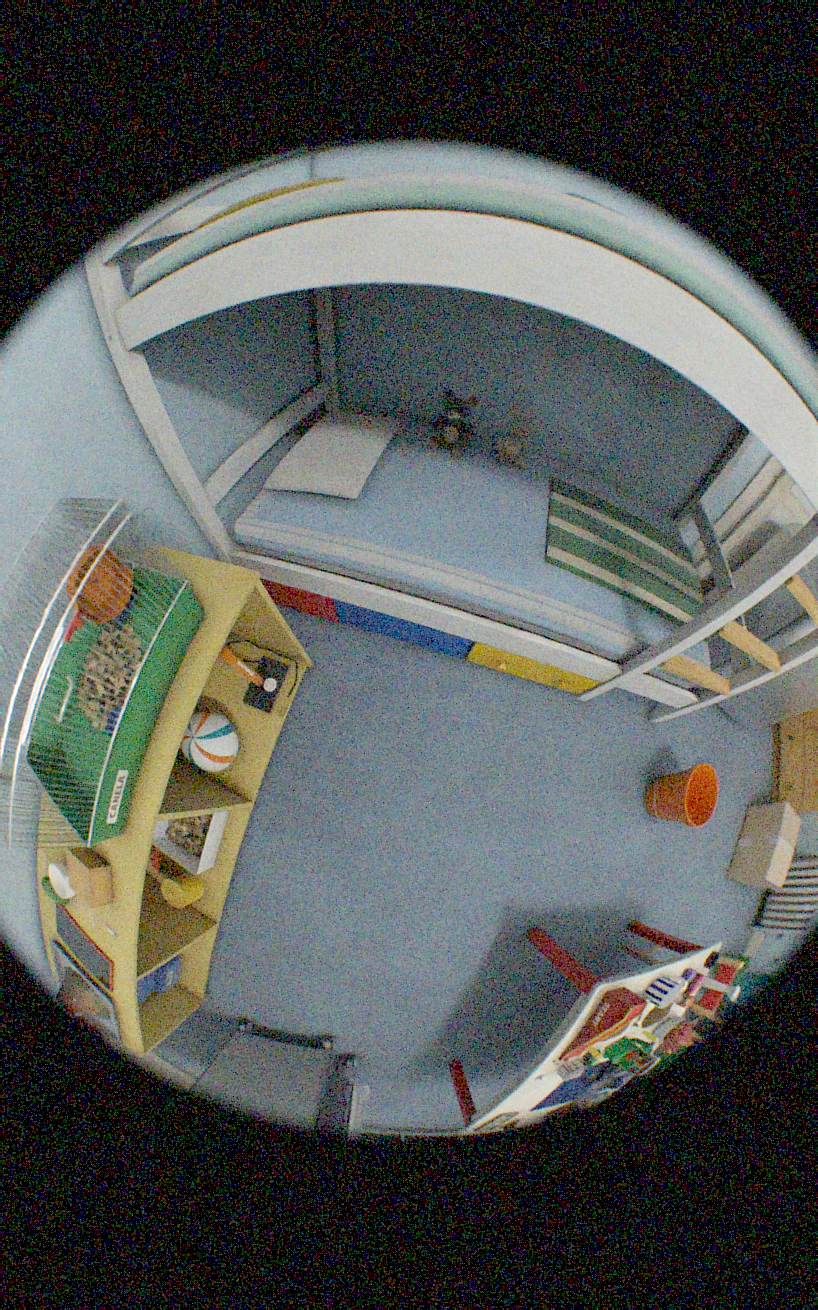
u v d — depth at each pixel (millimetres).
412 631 1094
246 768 933
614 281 113
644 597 855
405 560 870
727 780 959
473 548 894
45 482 279
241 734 979
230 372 655
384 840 923
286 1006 557
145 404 403
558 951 565
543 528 952
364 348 975
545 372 865
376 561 883
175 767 786
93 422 331
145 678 420
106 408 343
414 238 137
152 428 469
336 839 915
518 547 908
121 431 425
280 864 858
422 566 865
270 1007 540
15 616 293
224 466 802
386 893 840
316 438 937
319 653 1187
